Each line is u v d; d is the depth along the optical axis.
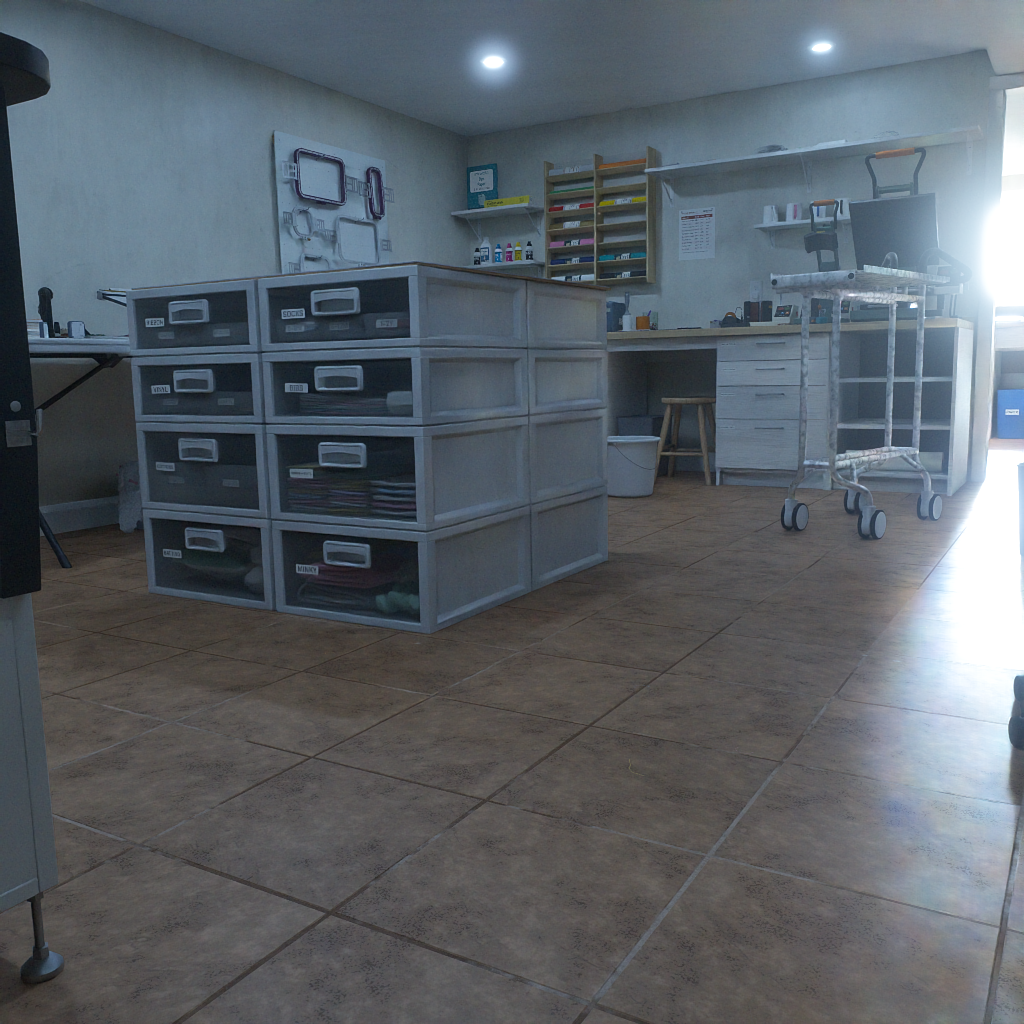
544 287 2.665
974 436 4.929
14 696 0.954
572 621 2.377
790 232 5.272
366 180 5.362
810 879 1.167
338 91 5.166
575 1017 0.926
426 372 2.213
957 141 4.773
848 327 4.519
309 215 4.996
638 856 1.229
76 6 3.845
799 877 1.173
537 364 2.686
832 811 1.341
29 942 1.068
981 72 4.709
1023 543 3.029
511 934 1.065
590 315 2.947
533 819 1.335
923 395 4.998
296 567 2.478
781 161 5.160
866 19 4.244
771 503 4.325
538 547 2.752
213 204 4.490
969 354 4.749
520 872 1.195
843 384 4.838
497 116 5.742
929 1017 0.916
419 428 2.218
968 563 2.961
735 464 4.933
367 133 5.387
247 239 4.680
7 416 0.888
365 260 5.394
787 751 1.552
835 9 4.116
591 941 1.049
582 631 2.284
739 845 1.251
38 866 0.986
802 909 1.102
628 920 1.087
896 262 3.817
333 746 1.614
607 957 1.019
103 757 1.584
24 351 0.898
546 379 2.735
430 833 1.301
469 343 2.360
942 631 2.223
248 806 1.394
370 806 1.386
